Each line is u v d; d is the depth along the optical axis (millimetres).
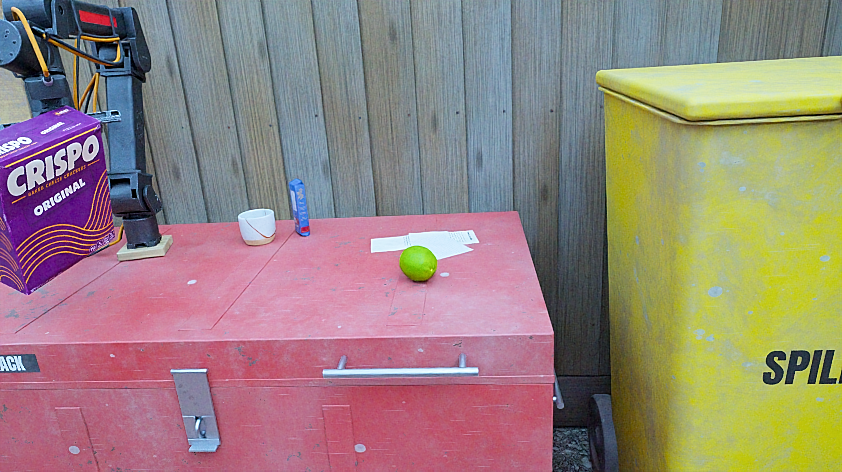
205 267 1069
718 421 818
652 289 874
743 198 696
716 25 1190
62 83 794
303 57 1276
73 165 796
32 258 789
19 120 1321
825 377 778
